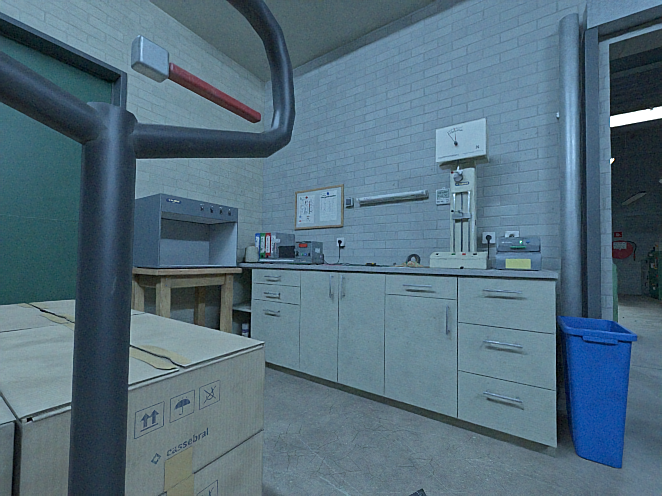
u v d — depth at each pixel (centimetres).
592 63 171.1
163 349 60.1
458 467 130.5
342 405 184.9
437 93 233.1
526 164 197.8
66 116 18.2
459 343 157.1
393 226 250.5
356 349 192.5
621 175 943.9
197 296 266.4
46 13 188.2
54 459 36.7
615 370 130.3
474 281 154.0
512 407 142.7
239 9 31.5
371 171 264.2
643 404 192.2
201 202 223.7
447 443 147.7
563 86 179.4
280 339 231.4
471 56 219.7
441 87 231.5
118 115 20.2
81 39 203.2
